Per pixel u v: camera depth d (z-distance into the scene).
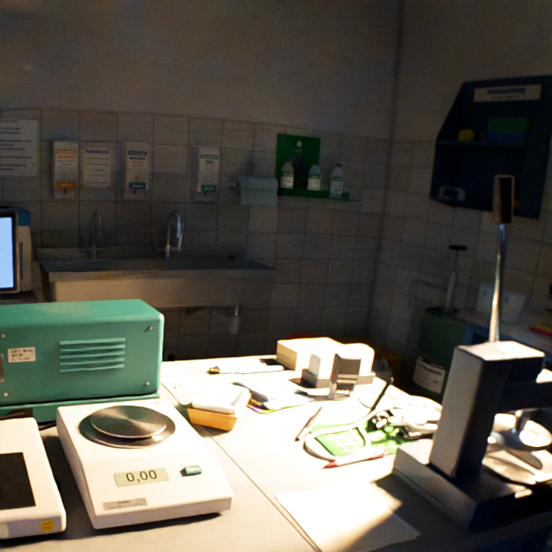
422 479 0.797
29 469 0.796
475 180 2.565
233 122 2.883
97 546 0.697
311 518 0.752
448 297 2.516
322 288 3.409
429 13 2.625
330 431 0.997
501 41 2.227
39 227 2.861
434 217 2.898
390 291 3.344
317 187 3.053
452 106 2.550
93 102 2.681
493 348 0.726
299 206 3.163
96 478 0.757
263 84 2.837
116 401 1.039
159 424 0.866
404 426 0.973
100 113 2.709
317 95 2.927
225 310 3.301
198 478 0.774
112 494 0.739
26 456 0.832
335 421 1.060
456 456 0.739
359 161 3.142
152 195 2.938
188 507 0.743
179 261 3.010
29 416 1.006
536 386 0.721
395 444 0.960
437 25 2.593
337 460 0.892
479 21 2.321
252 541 0.707
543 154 2.110
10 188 2.750
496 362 0.685
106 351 0.997
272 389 1.165
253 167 3.008
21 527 0.691
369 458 0.909
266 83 2.838
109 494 0.738
